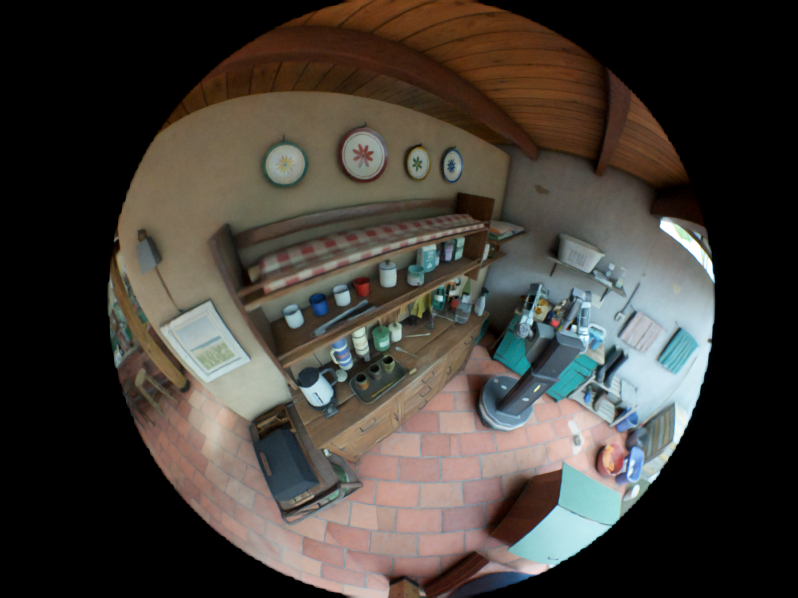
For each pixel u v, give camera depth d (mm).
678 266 557
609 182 901
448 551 590
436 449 1358
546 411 1559
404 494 1028
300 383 797
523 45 151
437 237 839
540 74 269
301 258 540
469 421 1571
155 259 244
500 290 2285
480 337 2435
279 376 875
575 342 835
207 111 171
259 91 333
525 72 294
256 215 512
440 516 867
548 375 987
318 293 801
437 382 1504
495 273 2249
